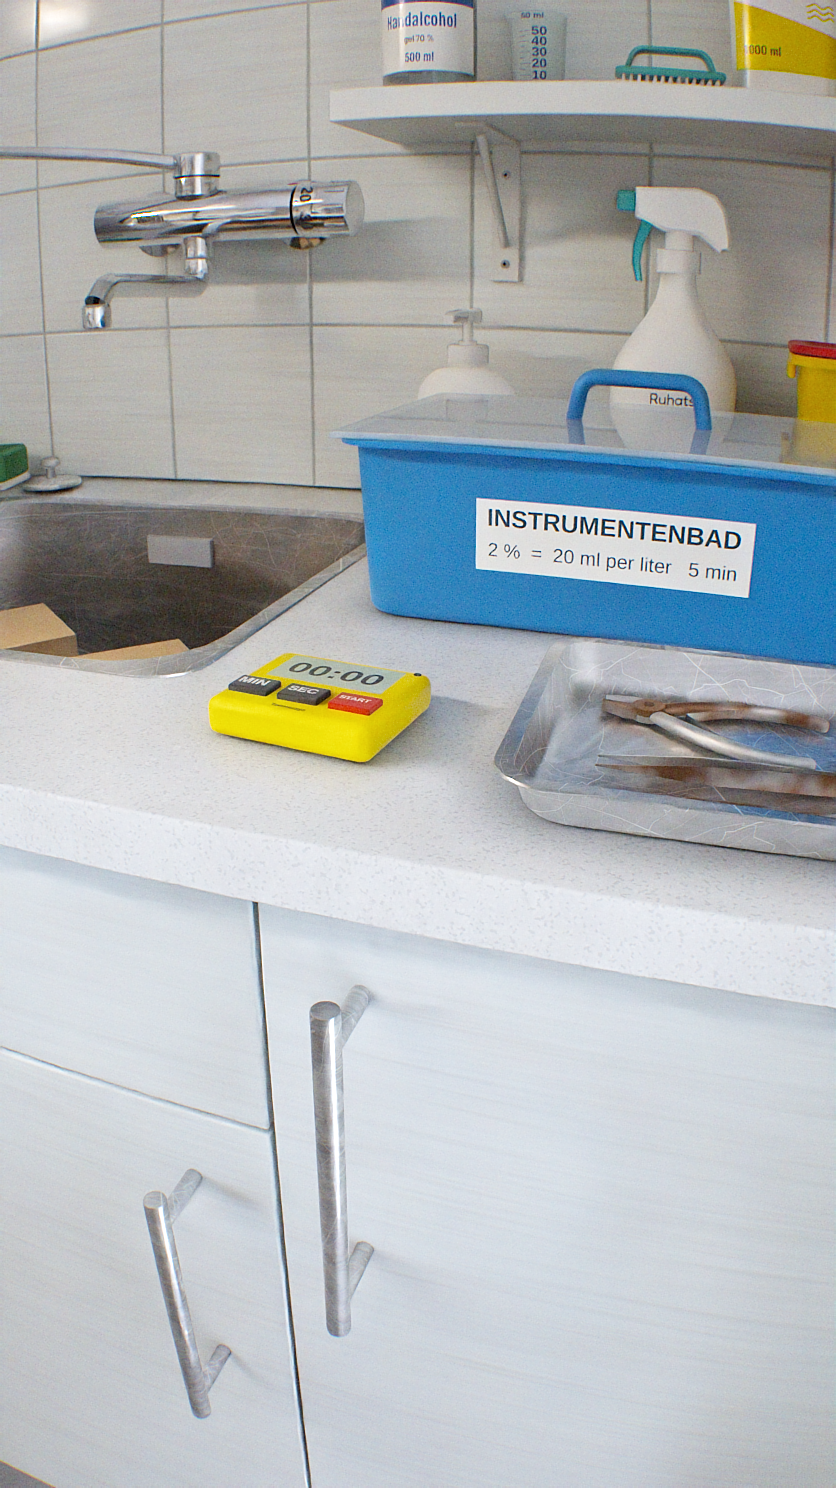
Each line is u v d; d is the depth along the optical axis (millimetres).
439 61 702
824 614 533
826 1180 388
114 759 450
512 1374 501
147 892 449
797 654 547
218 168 839
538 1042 408
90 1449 737
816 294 773
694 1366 456
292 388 959
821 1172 387
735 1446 474
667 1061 391
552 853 377
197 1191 522
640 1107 404
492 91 664
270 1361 571
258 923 442
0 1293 658
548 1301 468
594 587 572
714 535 536
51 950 486
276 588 913
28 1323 664
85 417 1045
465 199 840
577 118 669
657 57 737
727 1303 432
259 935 444
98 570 970
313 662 500
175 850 407
